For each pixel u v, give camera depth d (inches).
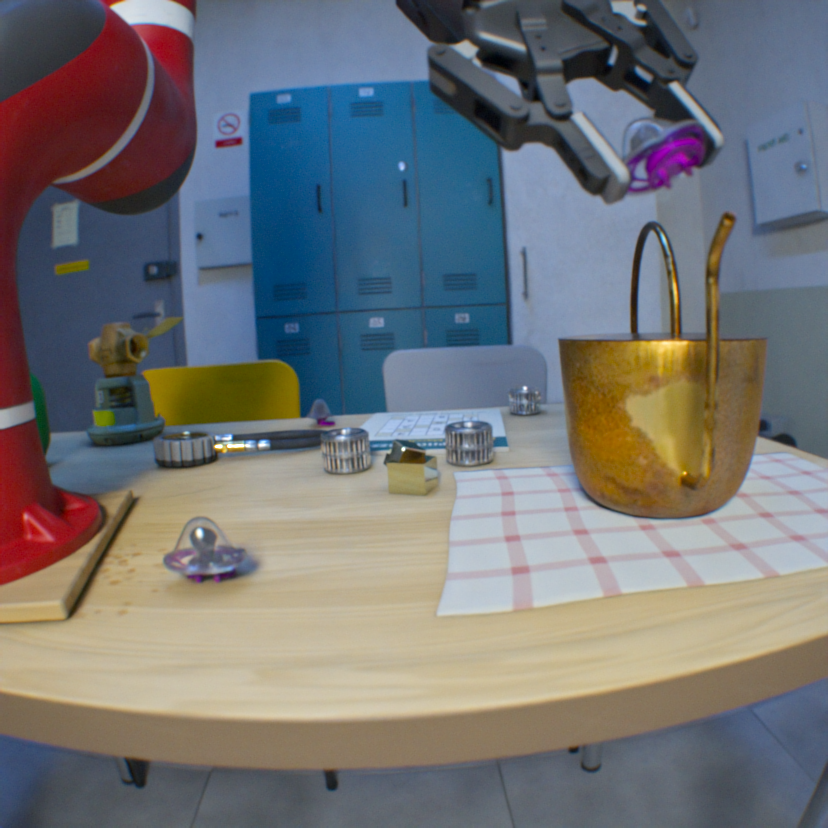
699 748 36.04
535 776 36.17
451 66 8.22
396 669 7.95
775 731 35.55
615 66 8.69
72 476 20.66
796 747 32.97
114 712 6.57
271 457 23.15
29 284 87.53
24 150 9.39
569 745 7.05
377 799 34.74
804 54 55.41
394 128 69.70
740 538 11.49
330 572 11.61
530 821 31.61
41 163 10.17
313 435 26.40
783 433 64.98
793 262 68.96
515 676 7.58
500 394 50.40
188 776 35.91
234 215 85.48
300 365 74.07
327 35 84.17
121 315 89.95
